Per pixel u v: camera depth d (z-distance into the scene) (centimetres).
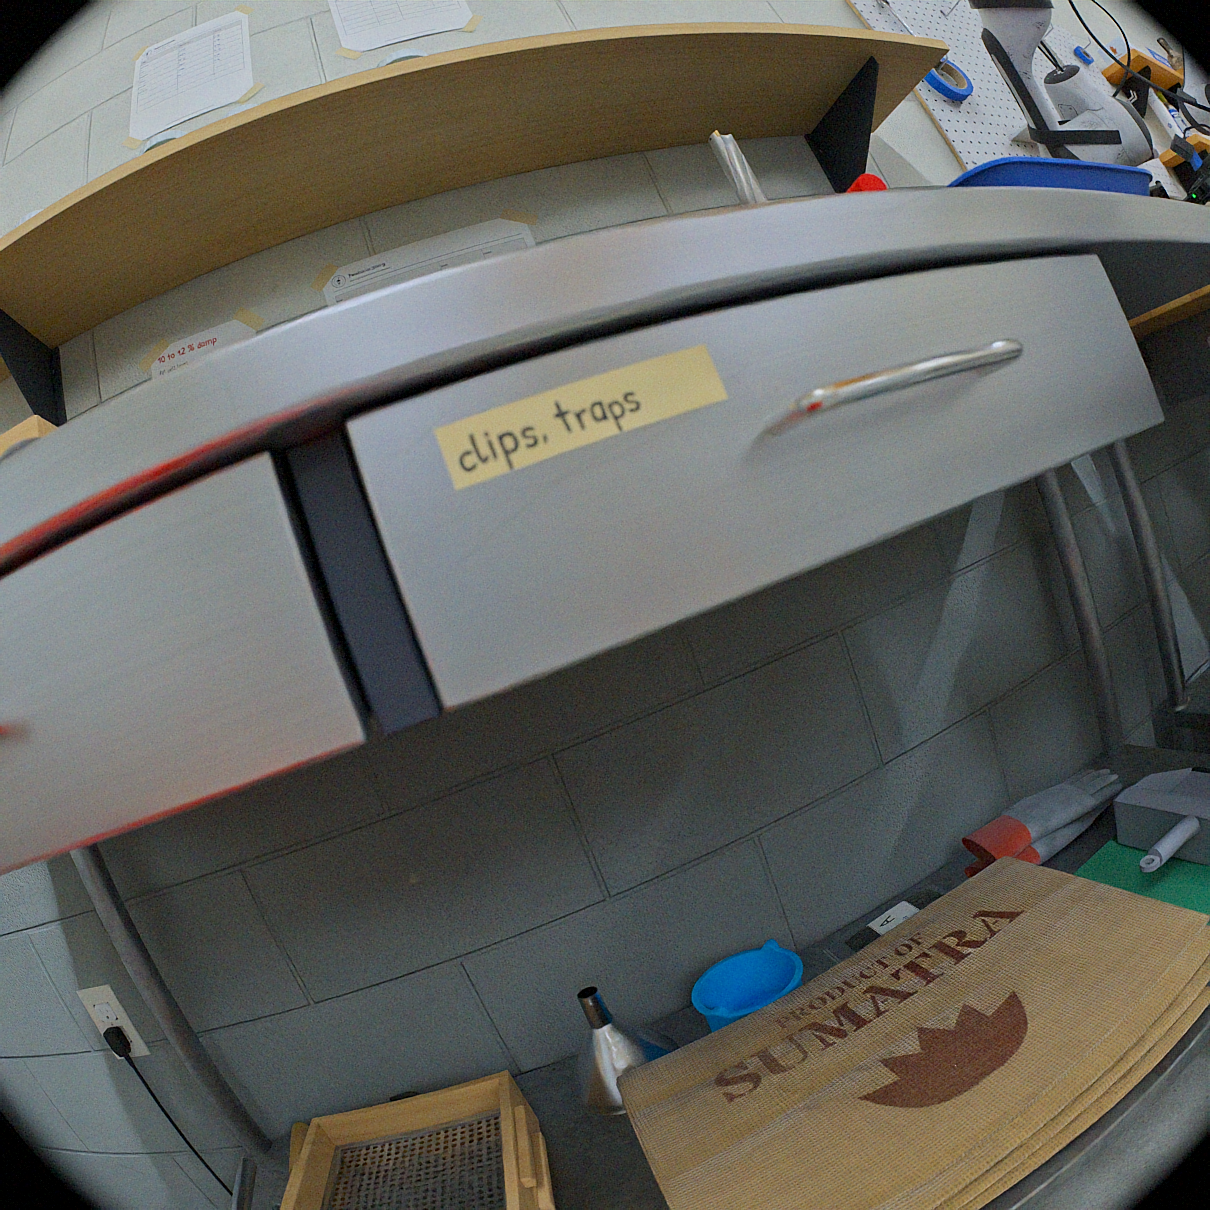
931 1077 44.2
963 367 25.5
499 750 82.3
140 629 22.3
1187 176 120.6
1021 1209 31.7
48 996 66.5
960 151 100.4
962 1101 39.8
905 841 92.7
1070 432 31.1
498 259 24.4
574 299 24.9
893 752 92.8
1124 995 40.8
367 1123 61.6
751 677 89.0
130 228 59.6
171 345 76.0
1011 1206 31.9
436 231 83.7
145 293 73.3
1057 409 31.0
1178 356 93.3
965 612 96.3
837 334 28.4
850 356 28.4
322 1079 74.9
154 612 22.4
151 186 55.2
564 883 83.0
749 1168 42.3
